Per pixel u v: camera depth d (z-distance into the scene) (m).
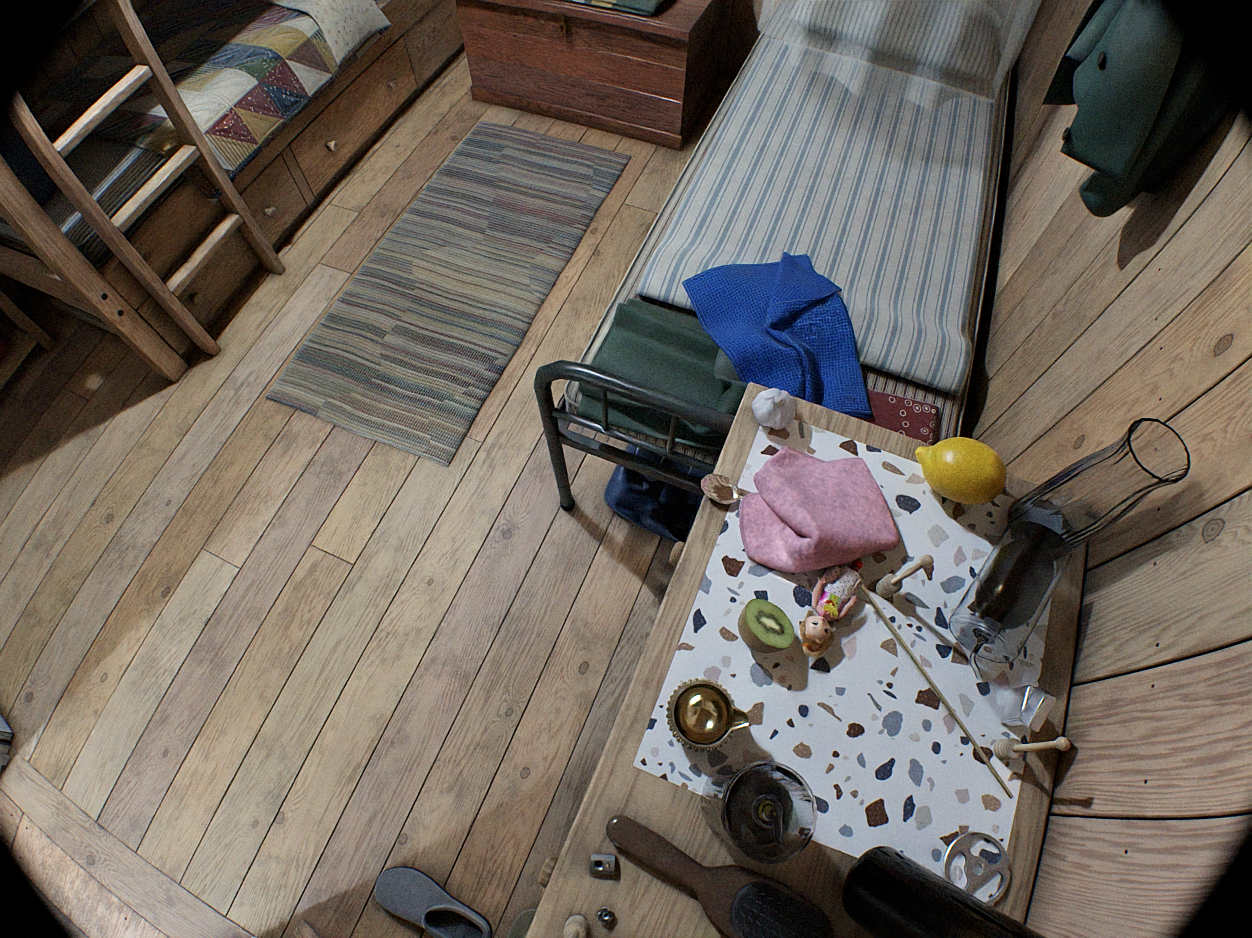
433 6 2.216
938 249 1.356
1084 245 0.973
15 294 1.936
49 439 1.728
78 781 1.325
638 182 2.159
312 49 1.801
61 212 1.446
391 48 2.113
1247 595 0.430
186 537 1.599
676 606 0.664
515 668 1.465
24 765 1.329
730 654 0.642
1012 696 0.610
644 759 0.599
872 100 1.590
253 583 1.548
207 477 1.674
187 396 1.788
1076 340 0.911
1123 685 0.547
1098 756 0.542
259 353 1.851
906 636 0.649
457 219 2.075
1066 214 1.095
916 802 0.580
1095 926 0.442
